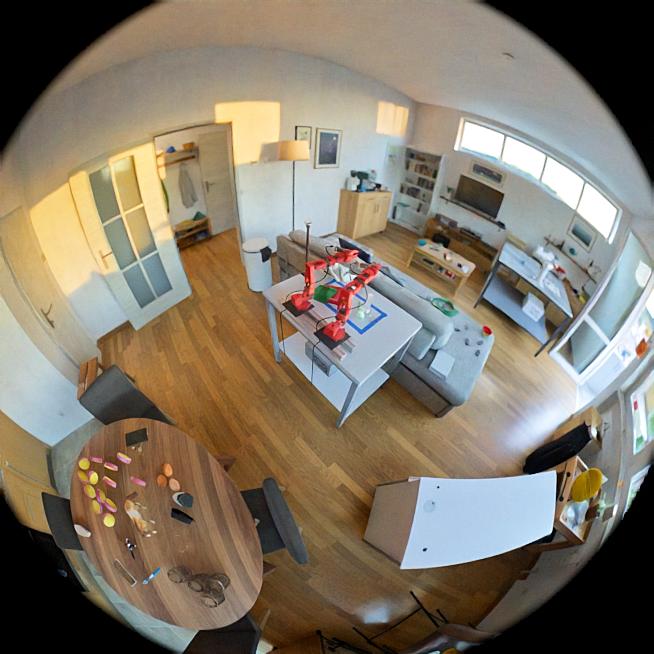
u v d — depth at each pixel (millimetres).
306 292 1219
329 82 1768
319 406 1724
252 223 2669
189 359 1928
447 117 2559
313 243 1969
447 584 576
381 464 1397
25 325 538
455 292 2824
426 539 514
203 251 3383
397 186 4132
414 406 1737
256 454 1410
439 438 1520
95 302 1646
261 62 1166
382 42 804
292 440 1513
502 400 1726
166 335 2103
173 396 1641
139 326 2116
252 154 2029
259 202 2535
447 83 1354
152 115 997
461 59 643
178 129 1298
